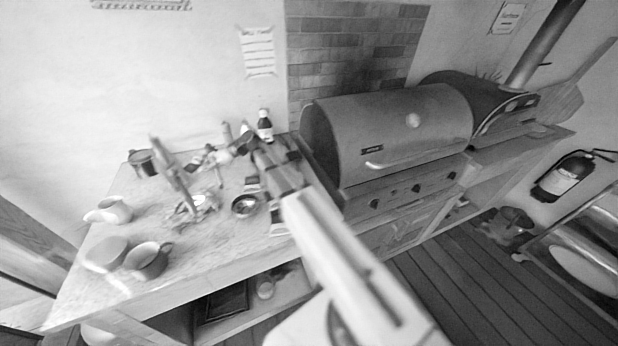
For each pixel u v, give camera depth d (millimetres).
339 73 1140
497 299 1361
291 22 895
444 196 1127
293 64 1011
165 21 753
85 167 939
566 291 1416
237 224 738
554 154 1542
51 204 976
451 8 1213
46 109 767
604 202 1375
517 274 1495
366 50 1124
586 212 1366
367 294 335
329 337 406
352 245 402
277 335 407
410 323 307
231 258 640
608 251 1145
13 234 811
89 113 826
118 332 673
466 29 1358
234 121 1094
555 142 1345
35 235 890
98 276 586
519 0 1392
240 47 899
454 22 1284
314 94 1159
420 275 1465
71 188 969
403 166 941
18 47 653
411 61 1297
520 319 1278
